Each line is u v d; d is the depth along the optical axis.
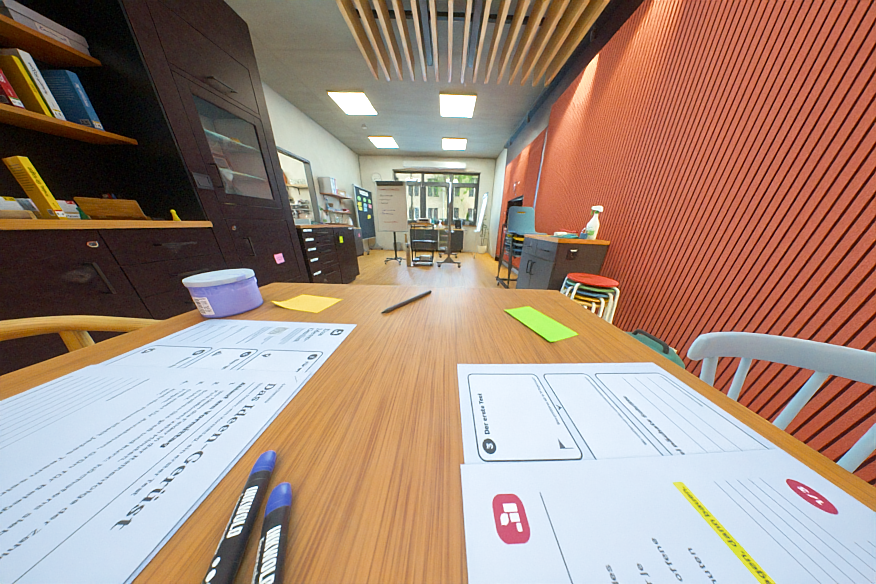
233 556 0.088
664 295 1.044
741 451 0.145
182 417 0.159
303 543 0.099
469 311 0.396
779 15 0.651
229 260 1.163
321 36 1.896
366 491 0.122
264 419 0.162
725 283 0.796
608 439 0.156
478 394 0.199
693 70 0.905
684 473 0.132
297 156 3.200
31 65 0.639
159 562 0.090
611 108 1.402
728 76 0.783
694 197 0.909
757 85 0.704
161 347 0.248
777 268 0.660
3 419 0.147
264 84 2.548
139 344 0.253
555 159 2.186
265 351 0.251
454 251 6.508
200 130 0.988
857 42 0.513
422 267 3.994
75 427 0.145
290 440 0.149
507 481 0.128
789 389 0.625
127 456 0.130
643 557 0.096
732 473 0.131
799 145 0.614
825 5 0.560
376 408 0.181
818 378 0.329
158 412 0.162
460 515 0.113
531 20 1.554
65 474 0.118
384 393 0.198
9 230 0.537
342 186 4.678
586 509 0.114
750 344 0.358
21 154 0.717
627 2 1.255
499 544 0.101
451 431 0.162
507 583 0.089
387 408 0.181
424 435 0.158
